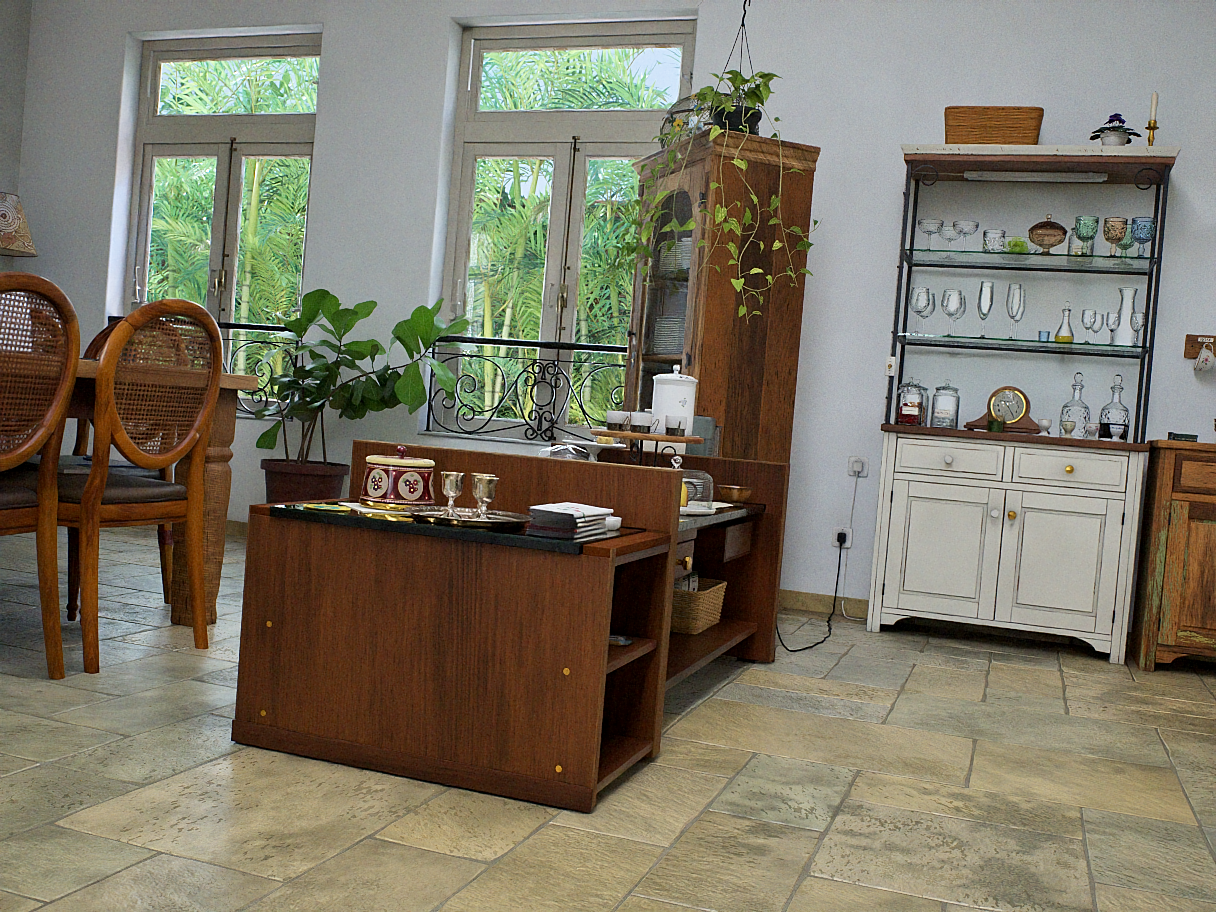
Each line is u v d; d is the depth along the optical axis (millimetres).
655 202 4334
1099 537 4335
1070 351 4661
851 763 2735
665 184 4712
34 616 3614
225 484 3703
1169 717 3485
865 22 4955
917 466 4539
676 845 2115
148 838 1940
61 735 2452
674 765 2608
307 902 1749
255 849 1935
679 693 3307
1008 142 4479
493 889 1855
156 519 3221
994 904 1952
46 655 2895
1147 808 2556
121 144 6255
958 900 1958
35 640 3295
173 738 2500
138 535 5680
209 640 3488
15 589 4027
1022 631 4753
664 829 2194
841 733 3005
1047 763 2866
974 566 4477
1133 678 4072
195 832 1985
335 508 2484
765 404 4454
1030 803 2530
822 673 3739
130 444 3070
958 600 4497
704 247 4341
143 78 6331
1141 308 4614
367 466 2587
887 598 4583
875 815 2370
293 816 2101
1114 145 4370
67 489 3032
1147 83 4600
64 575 4388
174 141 6266
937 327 4868
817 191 5026
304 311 5427
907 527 4564
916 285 4894
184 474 3641
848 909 1887
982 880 2058
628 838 2134
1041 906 1958
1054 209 4716
